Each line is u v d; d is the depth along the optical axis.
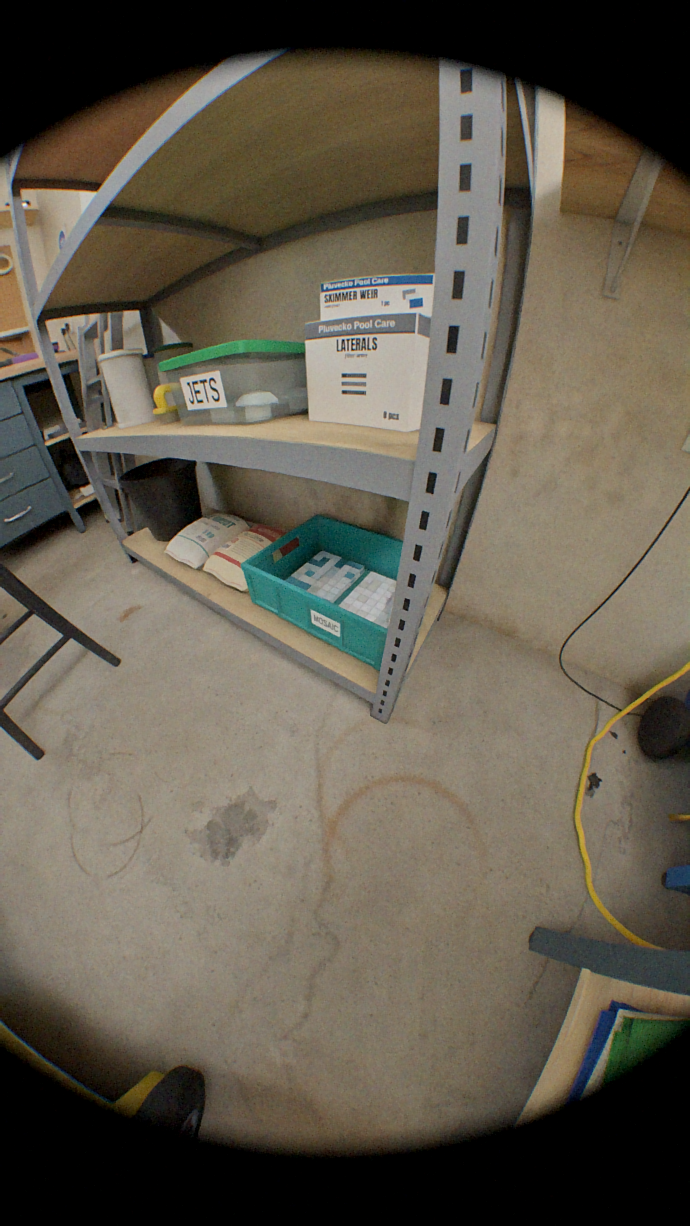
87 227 0.194
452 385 0.176
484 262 0.112
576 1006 0.115
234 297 0.548
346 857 0.392
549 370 0.359
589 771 0.454
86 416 0.962
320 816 0.442
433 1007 0.210
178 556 0.834
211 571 0.762
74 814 0.395
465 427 0.190
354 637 0.541
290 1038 0.182
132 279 0.464
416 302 0.240
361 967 0.265
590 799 0.412
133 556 0.969
